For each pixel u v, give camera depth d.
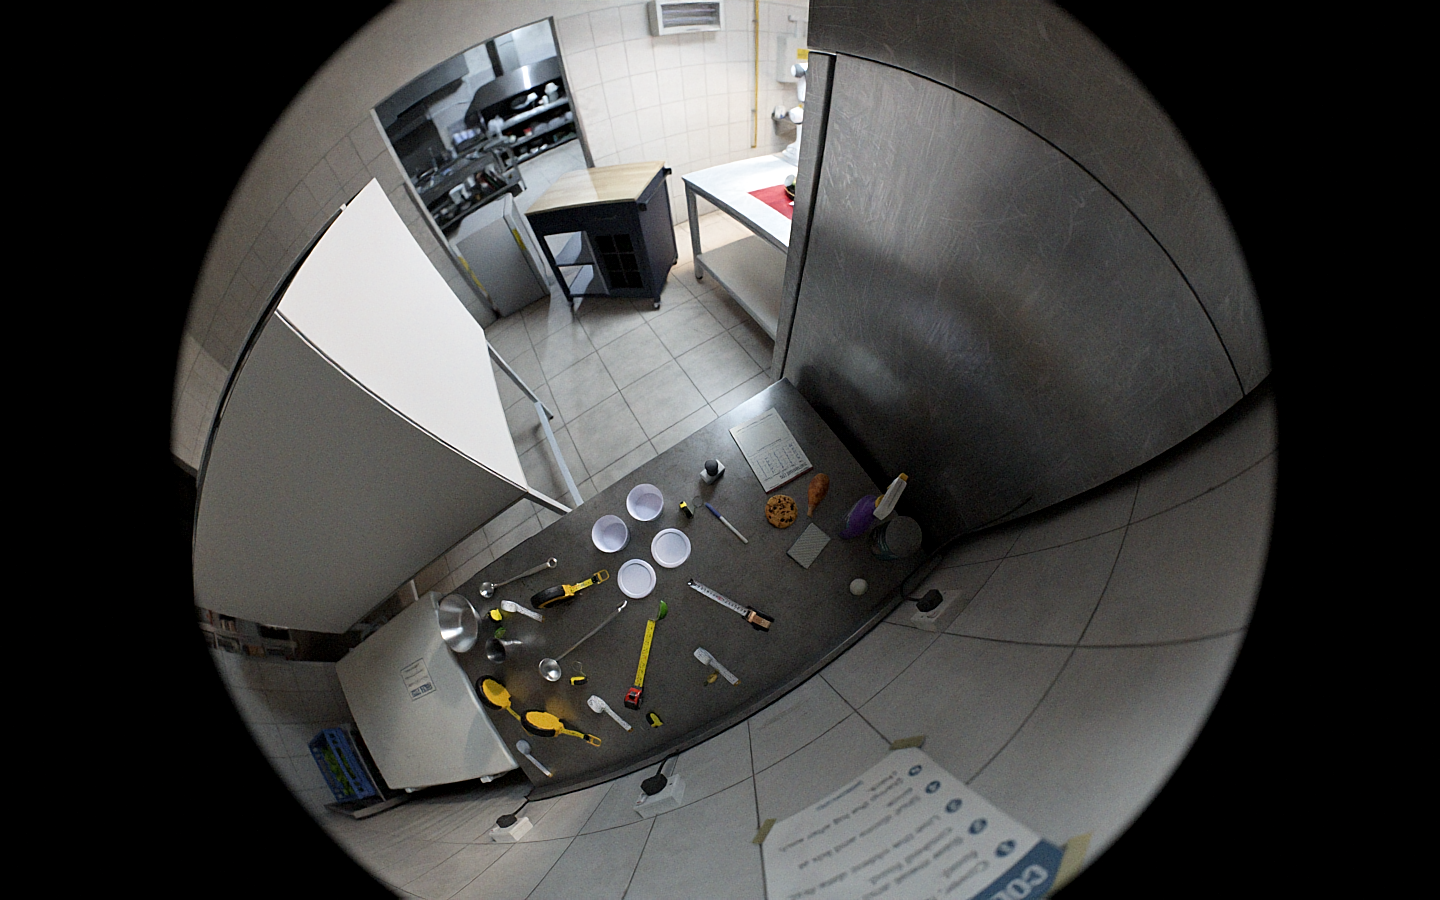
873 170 0.385
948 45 0.132
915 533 0.734
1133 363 0.189
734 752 0.499
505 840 0.273
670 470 0.935
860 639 0.705
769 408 0.997
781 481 0.908
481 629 0.751
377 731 0.522
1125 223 0.117
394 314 0.529
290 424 0.255
